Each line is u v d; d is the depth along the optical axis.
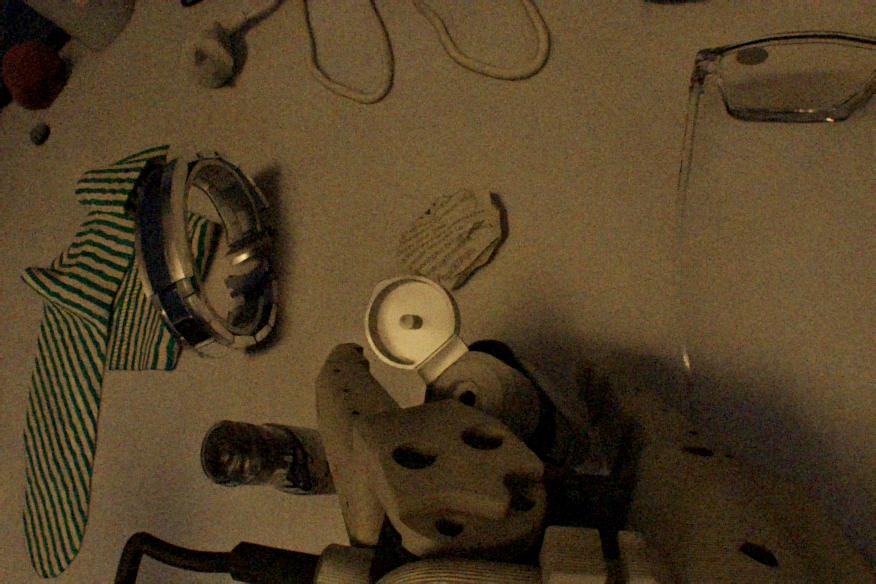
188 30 0.425
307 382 0.241
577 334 0.190
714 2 0.204
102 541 0.277
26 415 0.356
